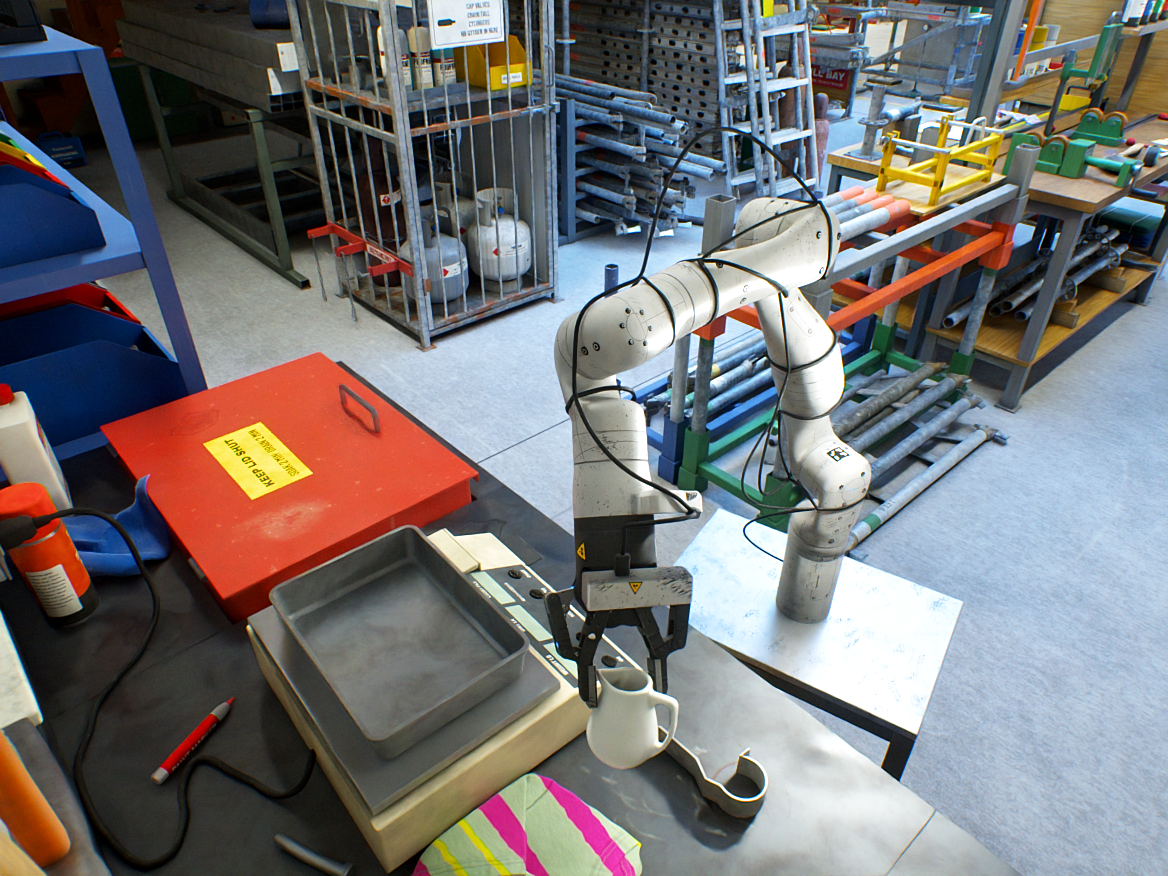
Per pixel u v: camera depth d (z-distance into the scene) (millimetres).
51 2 6183
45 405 1448
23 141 1990
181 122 6704
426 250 3540
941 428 2889
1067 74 3107
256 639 937
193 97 7122
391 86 2985
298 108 3807
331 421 1397
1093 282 3671
